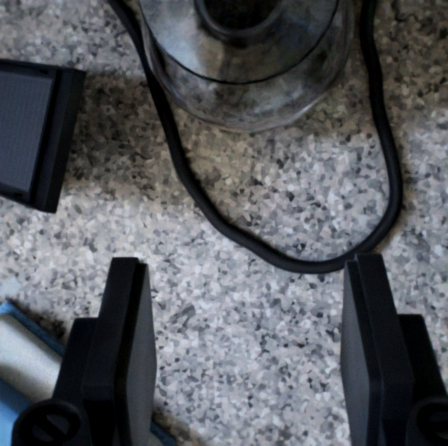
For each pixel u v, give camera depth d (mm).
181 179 407
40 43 413
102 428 140
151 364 175
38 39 413
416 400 143
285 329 412
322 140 406
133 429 148
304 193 408
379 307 152
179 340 416
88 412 141
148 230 414
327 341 411
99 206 415
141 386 159
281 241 410
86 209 416
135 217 414
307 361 412
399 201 399
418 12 400
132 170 413
